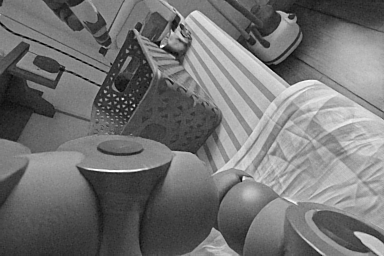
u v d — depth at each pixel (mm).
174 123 228
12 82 535
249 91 241
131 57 608
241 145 222
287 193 165
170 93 204
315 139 157
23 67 490
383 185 120
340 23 1047
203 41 378
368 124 144
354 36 970
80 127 689
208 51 350
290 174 167
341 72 958
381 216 117
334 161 144
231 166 217
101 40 305
